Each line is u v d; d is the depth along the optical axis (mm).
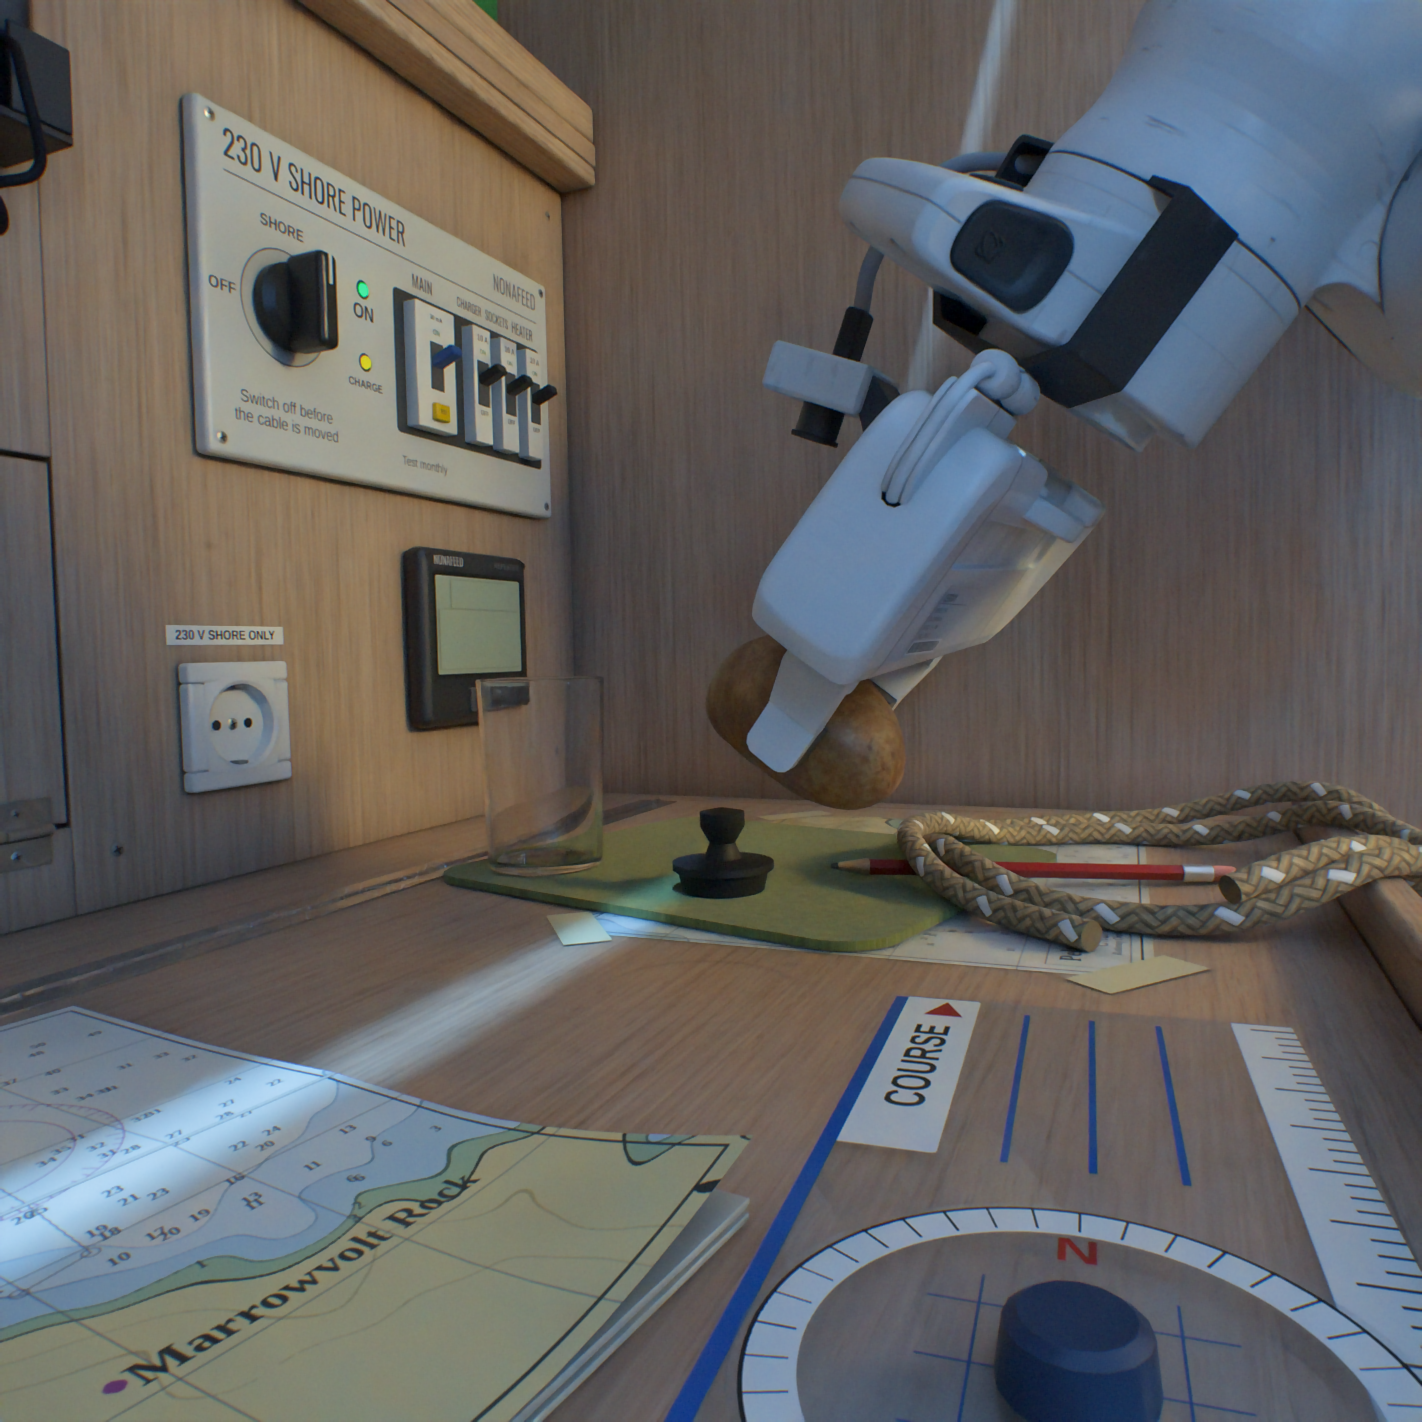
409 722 638
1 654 413
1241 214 275
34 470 425
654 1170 193
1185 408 299
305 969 362
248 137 511
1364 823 459
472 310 677
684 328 763
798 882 462
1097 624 665
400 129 627
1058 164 300
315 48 564
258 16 528
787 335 733
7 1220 186
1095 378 289
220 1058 266
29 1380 144
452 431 644
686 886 441
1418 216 276
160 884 480
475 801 699
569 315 799
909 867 452
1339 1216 187
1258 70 267
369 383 590
